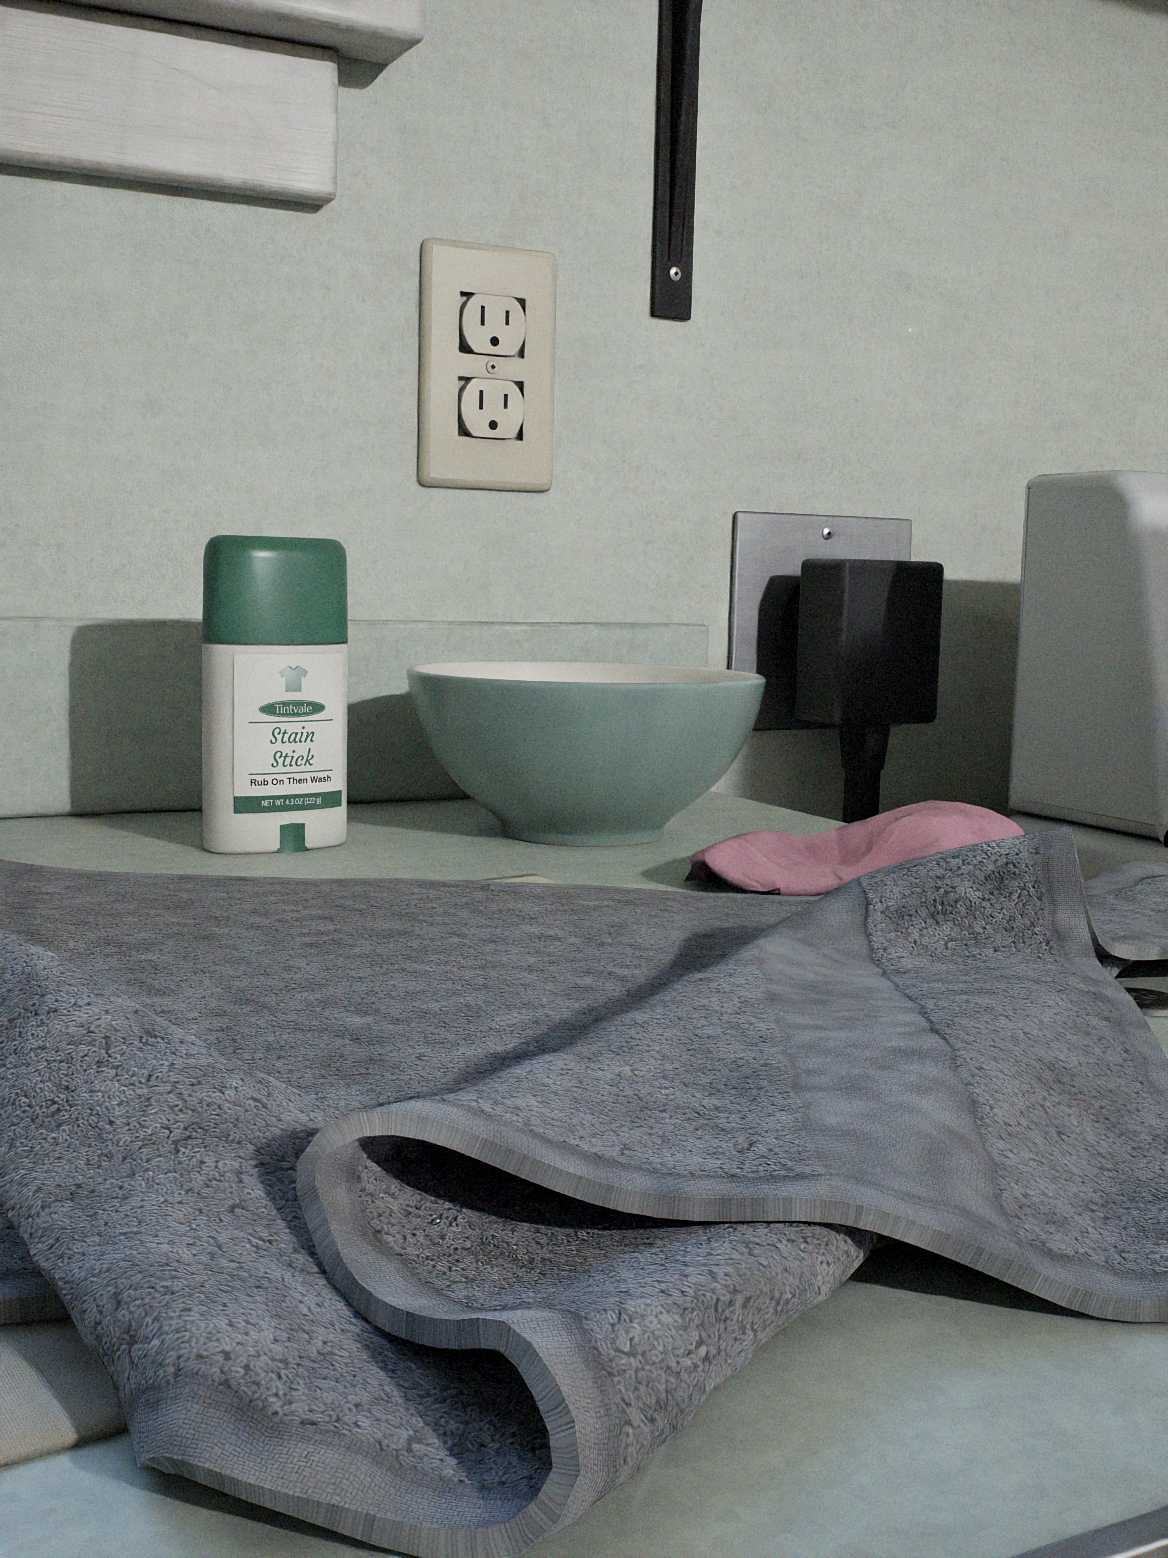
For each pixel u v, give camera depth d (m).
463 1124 0.245
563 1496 0.181
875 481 0.905
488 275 0.782
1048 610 0.765
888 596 0.839
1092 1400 0.223
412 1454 0.194
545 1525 0.180
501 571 0.809
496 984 0.422
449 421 0.782
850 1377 0.227
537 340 0.798
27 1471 0.199
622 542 0.838
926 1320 0.246
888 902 0.424
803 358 0.875
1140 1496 0.199
